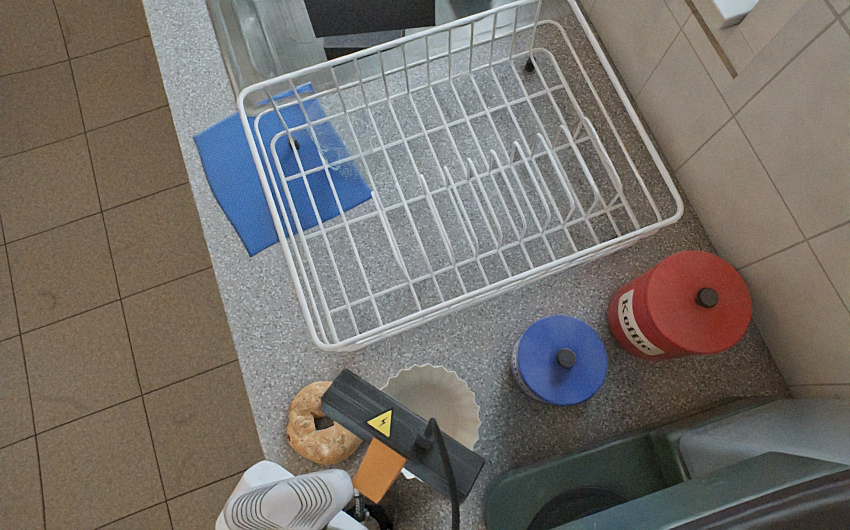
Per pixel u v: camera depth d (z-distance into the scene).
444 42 0.758
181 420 1.480
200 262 1.606
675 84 0.637
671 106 0.660
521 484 0.556
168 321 1.556
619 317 0.610
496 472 0.604
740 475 0.321
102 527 1.405
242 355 0.638
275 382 0.629
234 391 1.503
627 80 0.734
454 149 0.691
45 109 1.745
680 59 0.612
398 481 0.601
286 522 0.354
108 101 1.755
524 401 0.625
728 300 0.526
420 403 0.576
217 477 1.441
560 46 0.761
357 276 0.665
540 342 0.567
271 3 0.981
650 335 0.549
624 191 0.700
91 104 1.752
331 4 0.799
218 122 0.722
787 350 0.609
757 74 0.510
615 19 0.710
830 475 0.279
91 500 1.422
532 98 0.737
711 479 0.332
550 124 0.726
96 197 1.661
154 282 1.588
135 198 1.661
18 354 1.527
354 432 0.386
